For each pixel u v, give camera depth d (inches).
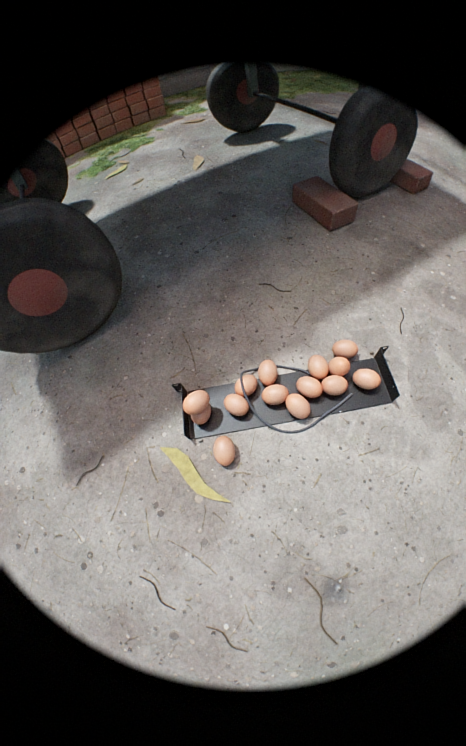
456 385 22.74
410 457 20.51
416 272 28.72
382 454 20.82
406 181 34.76
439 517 18.40
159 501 20.52
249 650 15.73
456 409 21.81
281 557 18.28
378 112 24.51
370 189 33.66
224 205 36.44
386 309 26.78
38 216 16.75
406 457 20.54
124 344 27.28
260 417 22.38
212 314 28.08
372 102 22.92
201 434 22.46
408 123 27.48
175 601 17.40
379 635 15.39
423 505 18.90
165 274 31.22
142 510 20.29
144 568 18.46
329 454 21.15
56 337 25.00
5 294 19.26
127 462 22.02
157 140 49.56
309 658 15.19
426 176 33.48
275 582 17.60
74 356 27.16
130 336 27.66
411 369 23.75
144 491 20.92
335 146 27.09
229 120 43.45
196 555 18.70
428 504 18.89
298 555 18.26
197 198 37.81
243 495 20.32
